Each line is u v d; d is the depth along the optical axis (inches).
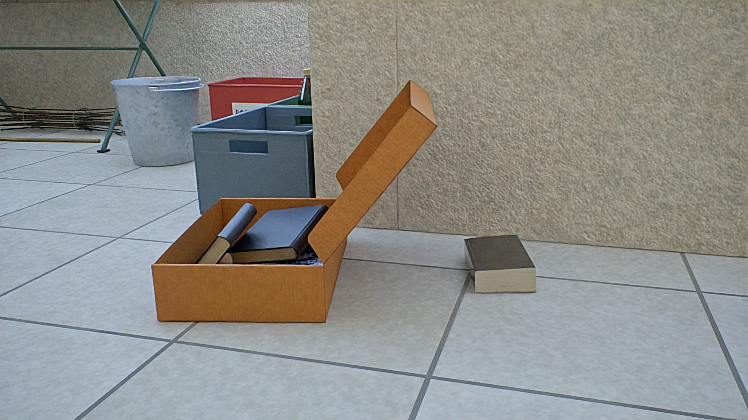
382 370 35.71
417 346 38.23
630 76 49.72
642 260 50.97
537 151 53.28
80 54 122.49
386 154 37.65
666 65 48.82
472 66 52.80
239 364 36.55
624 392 33.37
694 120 49.35
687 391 33.41
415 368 35.86
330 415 31.77
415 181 56.98
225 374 35.56
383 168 37.94
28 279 49.02
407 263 51.01
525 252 47.39
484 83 52.92
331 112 57.35
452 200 56.53
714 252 51.67
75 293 46.38
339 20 54.80
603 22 49.18
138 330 40.73
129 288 47.08
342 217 38.89
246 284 40.70
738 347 37.70
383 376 35.12
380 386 34.18
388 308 43.23
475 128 54.17
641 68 49.35
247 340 39.24
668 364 35.97
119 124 109.33
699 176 50.38
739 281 46.81
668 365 35.86
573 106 51.50
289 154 59.67
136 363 36.85
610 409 31.97
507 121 53.27
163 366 36.48
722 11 46.83
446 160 55.65
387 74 54.96
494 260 46.39
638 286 46.17
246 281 40.64
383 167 37.92
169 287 41.00
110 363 36.90
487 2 51.09
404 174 57.09
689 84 48.75
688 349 37.53
